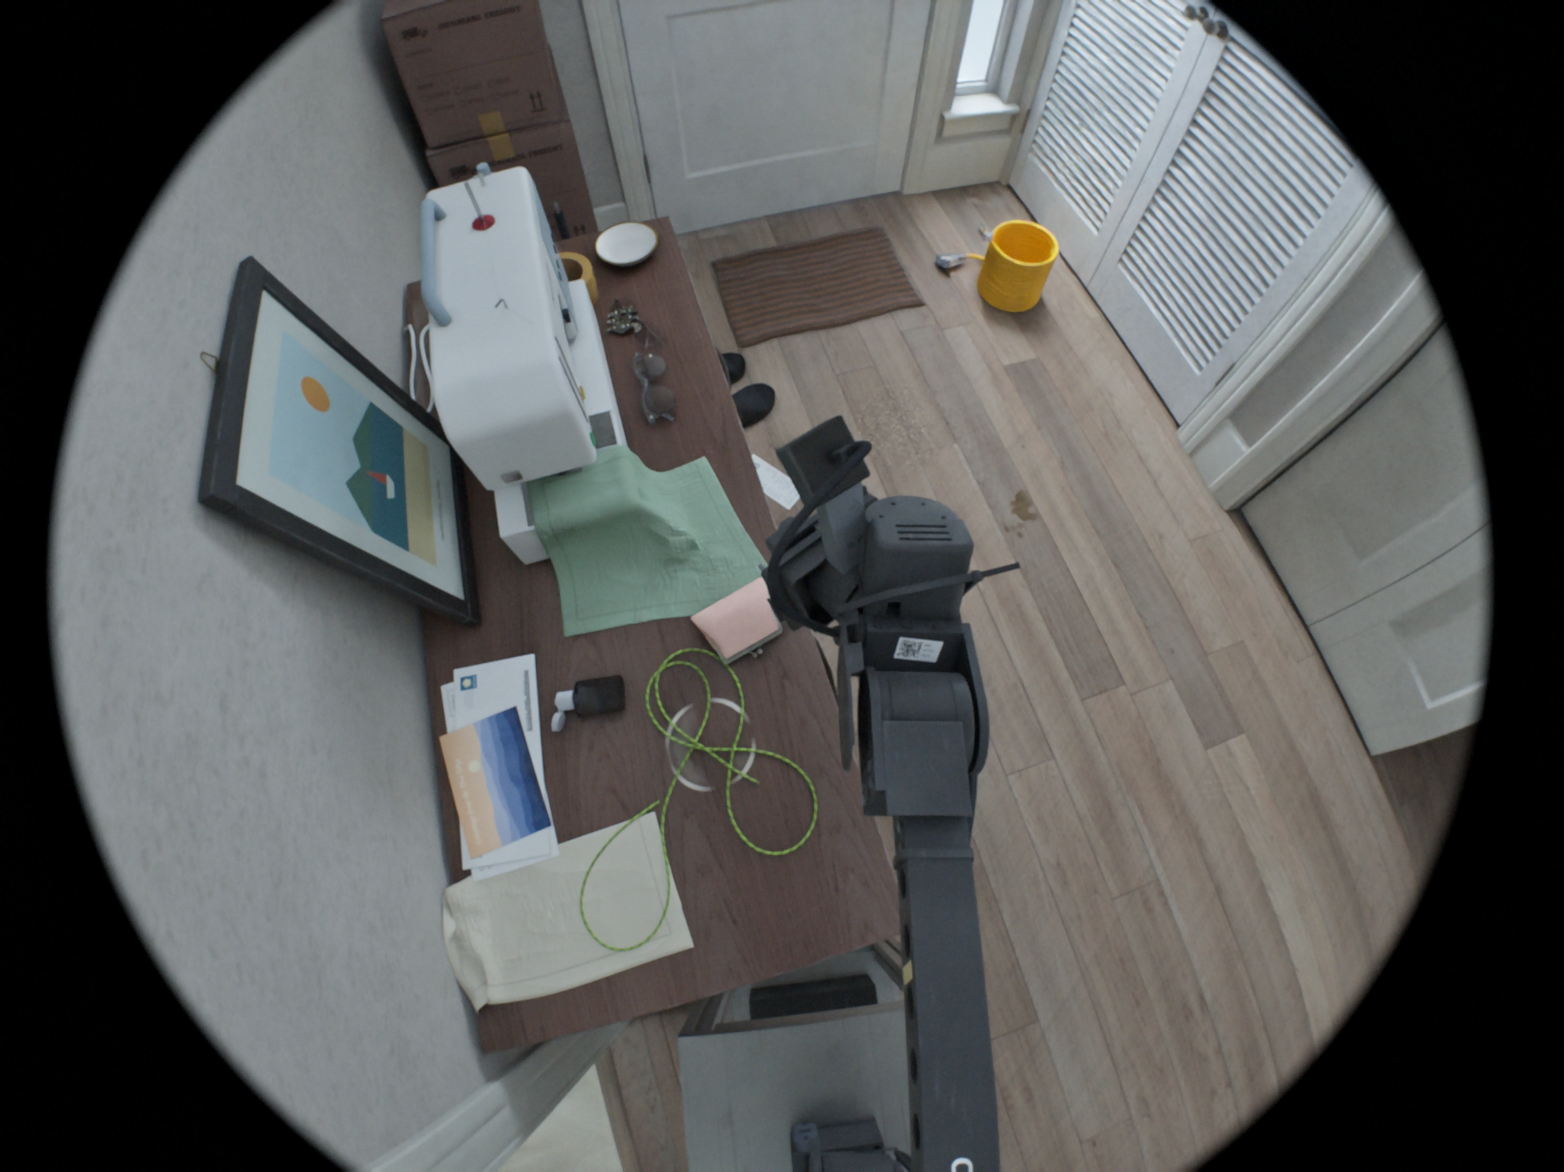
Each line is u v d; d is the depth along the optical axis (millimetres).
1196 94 1336
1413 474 1156
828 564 449
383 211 1028
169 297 448
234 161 564
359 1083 429
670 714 755
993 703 1503
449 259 648
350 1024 451
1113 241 1819
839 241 2108
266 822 442
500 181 700
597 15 1421
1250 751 1442
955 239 2122
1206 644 1550
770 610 772
